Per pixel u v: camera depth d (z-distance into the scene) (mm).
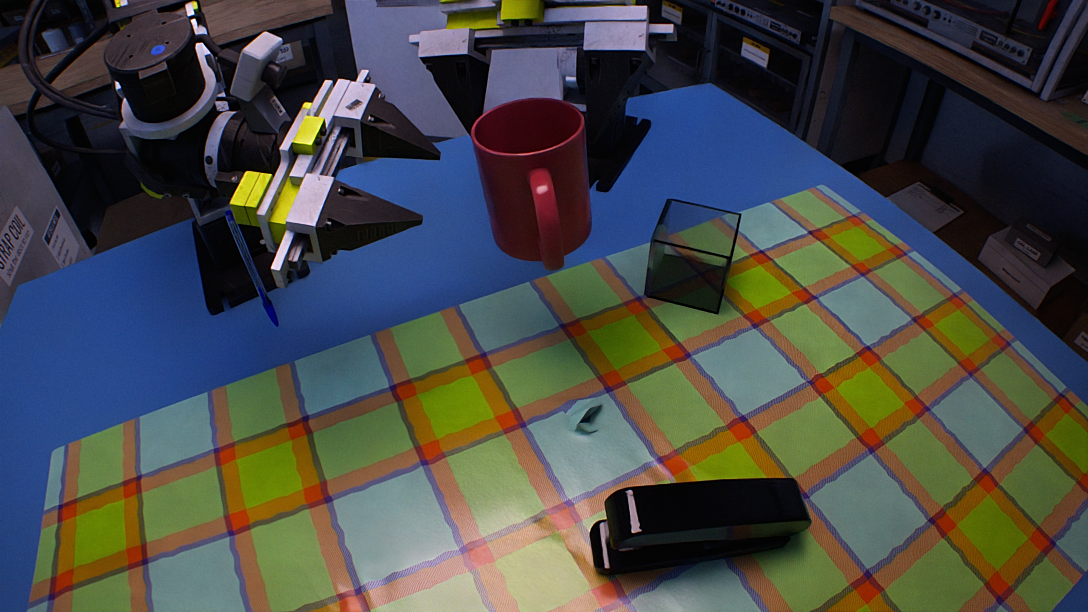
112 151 522
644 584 392
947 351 544
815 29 1714
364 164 816
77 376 523
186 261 664
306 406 507
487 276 635
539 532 423
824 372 531
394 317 591
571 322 583
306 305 604
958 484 432
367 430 489
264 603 372
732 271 637
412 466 464
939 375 522
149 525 408
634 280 627
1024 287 1476
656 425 493
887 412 493
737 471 458
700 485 383
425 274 638
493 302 604
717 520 364
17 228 897
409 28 2002
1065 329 1392
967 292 611
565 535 422
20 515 402
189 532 408
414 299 610
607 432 489
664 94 978
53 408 490
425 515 433
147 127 319
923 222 1755
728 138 863
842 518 421
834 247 669
